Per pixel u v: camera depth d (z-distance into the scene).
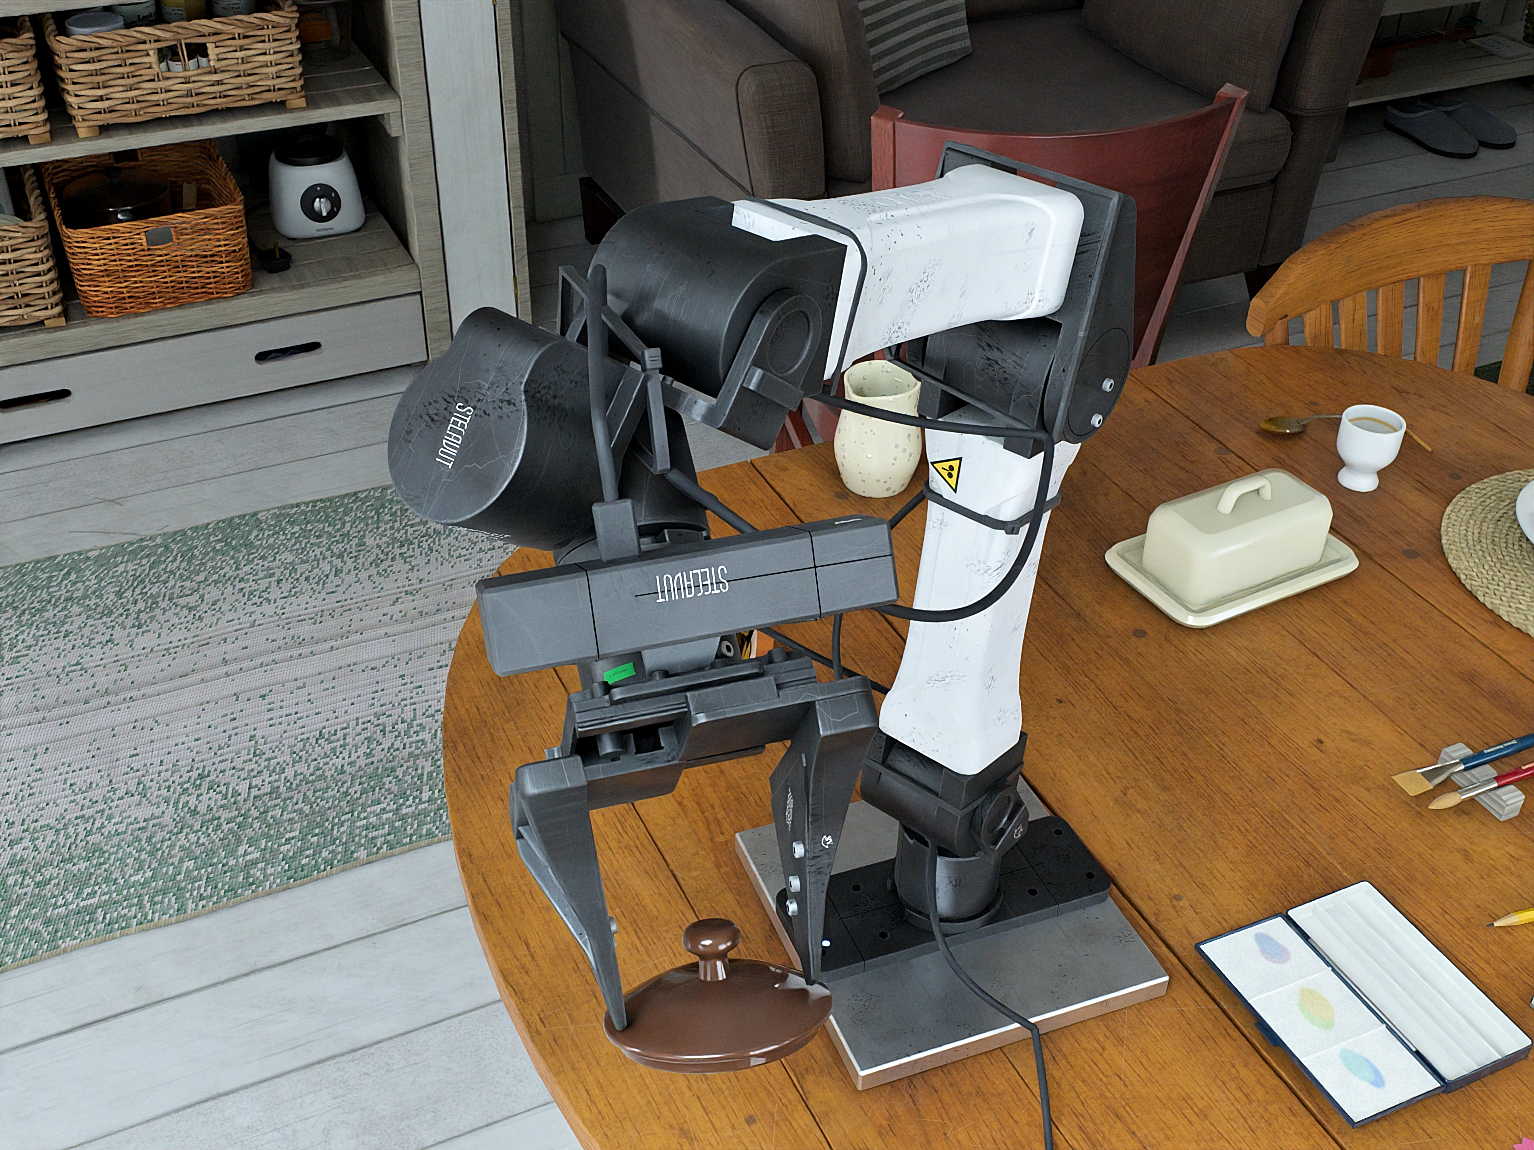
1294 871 1.070
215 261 2.807
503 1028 1.877
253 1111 1.782
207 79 2.640
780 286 0.576
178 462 2.826
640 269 0.583
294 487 2.770
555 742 1.161
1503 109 4.314
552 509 0.538
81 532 2.653
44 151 2.581
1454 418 1.545
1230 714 1.195
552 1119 1.781
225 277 2.832
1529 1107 0.927
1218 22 2.964
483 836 1.086
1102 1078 0.938
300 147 3.050
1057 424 0.757
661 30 2.746
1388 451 1.406
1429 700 1.211
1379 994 0.988
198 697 2.320
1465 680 1.231
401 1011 1.894
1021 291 0.727
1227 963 0.992
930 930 0.989
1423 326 1.805
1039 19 3.381
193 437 2.892
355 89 2.806
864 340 0.643
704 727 0.536
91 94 2.578
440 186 2.893
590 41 3.152
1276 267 3.220
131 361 2.826
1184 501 1.306
